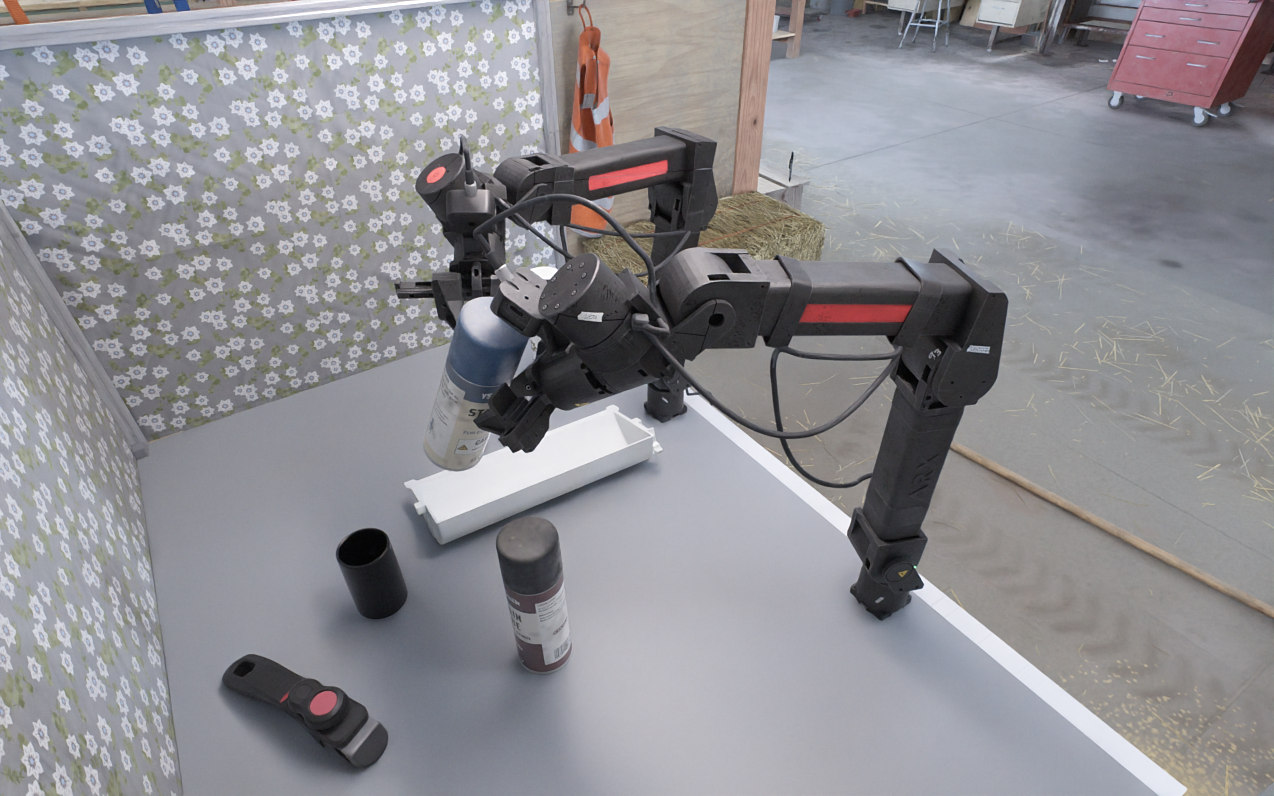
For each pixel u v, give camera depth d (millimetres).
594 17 2405
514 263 1362
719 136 2966
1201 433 2341
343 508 1024
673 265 563
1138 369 2632
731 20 2706
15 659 501
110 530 835
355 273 1197
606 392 592
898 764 723
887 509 745
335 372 1272
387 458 1109
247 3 1876
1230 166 4248
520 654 805
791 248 2846
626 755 735
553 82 1196
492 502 927
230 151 1004
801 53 6928
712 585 904
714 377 2641
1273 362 2651
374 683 804
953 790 702
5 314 792
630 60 2562
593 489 1046
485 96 1164
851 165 4407
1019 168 4312
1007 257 3374
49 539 647
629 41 2521
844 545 952
